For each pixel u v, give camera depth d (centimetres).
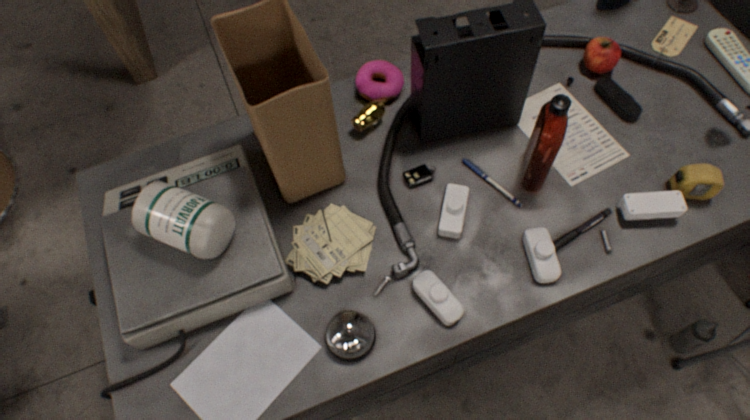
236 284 86.3
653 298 185.0
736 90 109.1
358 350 85.2
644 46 116.3
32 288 202.3
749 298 182.8
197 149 110.8
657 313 182.4
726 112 104.5
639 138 105.0
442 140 107.9
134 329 84.0
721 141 103.5
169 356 90.2
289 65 101.6
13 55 263.8
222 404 85.8
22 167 230.2
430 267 94.9
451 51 87.2
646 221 96.4
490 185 102.1
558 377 174.5
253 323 92.0
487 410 171.1
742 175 99.6
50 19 274.8
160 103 242.6
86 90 249.4
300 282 95.1
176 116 238.3
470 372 177.1
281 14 91.3
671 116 107.0
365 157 107.1
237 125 113.2
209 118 236.6
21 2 282.8
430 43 86.1
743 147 102.5
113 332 92.9
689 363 166.7
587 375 174.3
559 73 114.3
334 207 99.3
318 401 85.2
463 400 173.1
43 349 190.5
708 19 118.9
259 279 86.5
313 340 89.9
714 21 118.5
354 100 114.4
